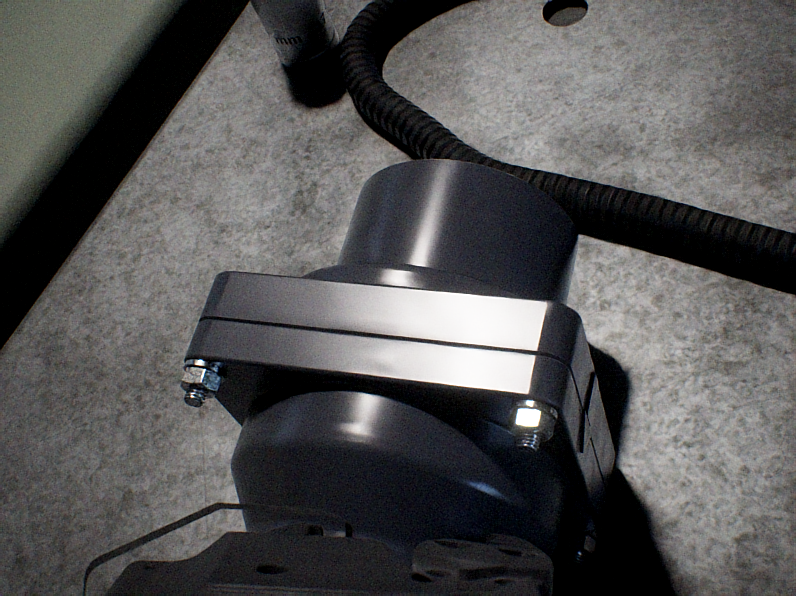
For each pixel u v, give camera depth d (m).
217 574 0.151
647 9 0.481
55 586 0.406
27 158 0.538
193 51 0.604
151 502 0.414
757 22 0.463
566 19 0.498
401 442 0.289
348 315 0.305
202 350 0.310
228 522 0.402
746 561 0.353
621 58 0.470
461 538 0.293
